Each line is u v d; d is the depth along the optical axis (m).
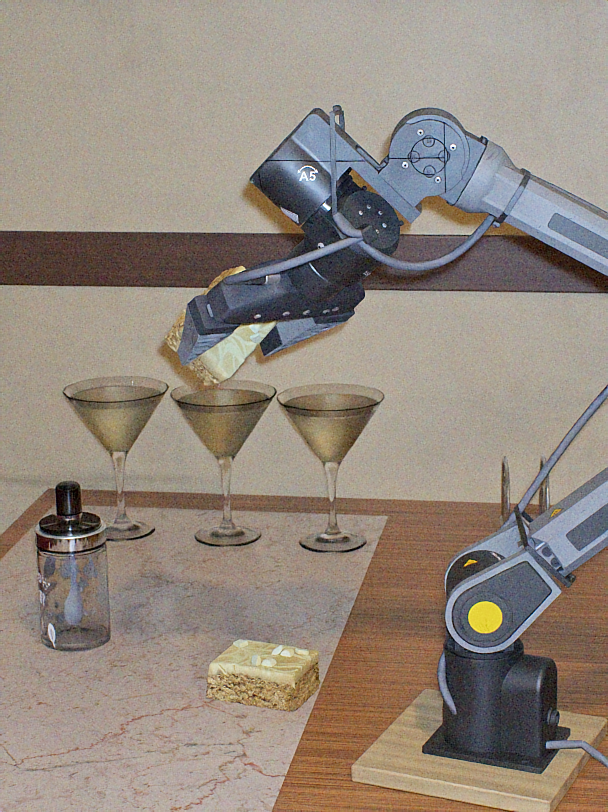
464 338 2.089
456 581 1.420
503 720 1.434
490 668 1.421
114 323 2.154
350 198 1.357
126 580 1.889
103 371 2.172
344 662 1.672
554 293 2.059
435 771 1.420
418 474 2.139
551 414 2.094
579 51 1.988
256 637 1.730
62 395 2.188
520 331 2.076
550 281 2.048
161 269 2.120
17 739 1.521
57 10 2.072
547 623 1.756
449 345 2.094
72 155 2.111
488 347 2.087
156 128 2.087
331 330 2.113
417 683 1.622
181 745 1.504
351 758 1.478
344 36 2.025
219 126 2.074
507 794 1.381
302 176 1.336
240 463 2.172
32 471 2.219
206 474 2.183
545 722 1.430
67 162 2.115
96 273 2.135
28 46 2.088
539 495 2.051
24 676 1.650
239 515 2.092
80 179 2.117
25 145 2.118
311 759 1.478
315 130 1.334
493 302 2.073
